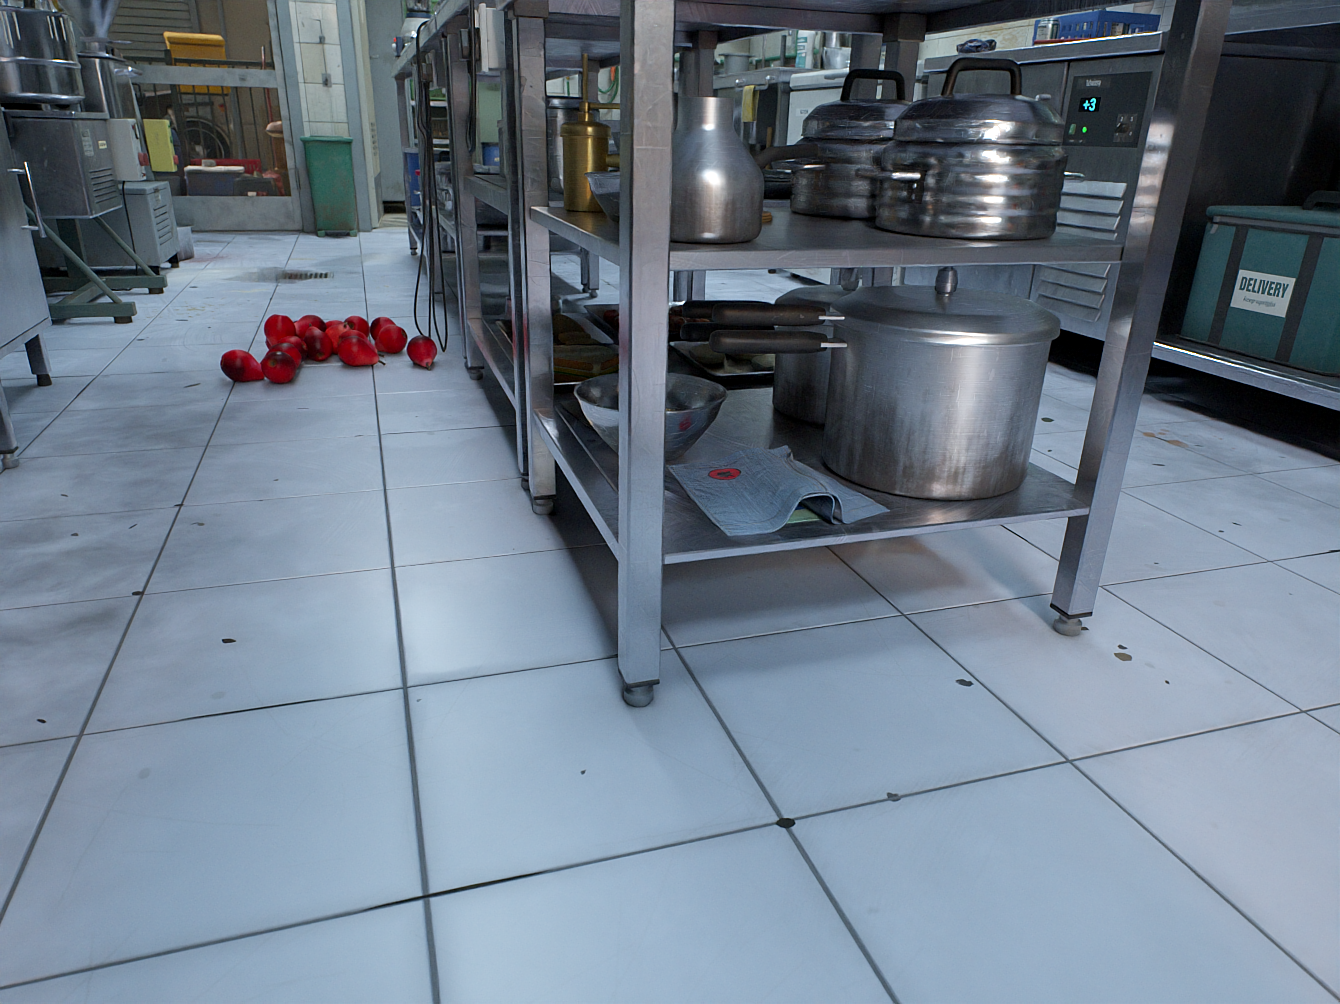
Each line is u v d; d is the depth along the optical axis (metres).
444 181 2.987
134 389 2.224
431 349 2.489
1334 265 1.921
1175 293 2.421
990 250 1.010
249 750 0.960
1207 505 1.687
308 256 4.510
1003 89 2.678
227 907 0.768
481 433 1.975
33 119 2.740
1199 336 2.249
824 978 0.718
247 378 2.291
